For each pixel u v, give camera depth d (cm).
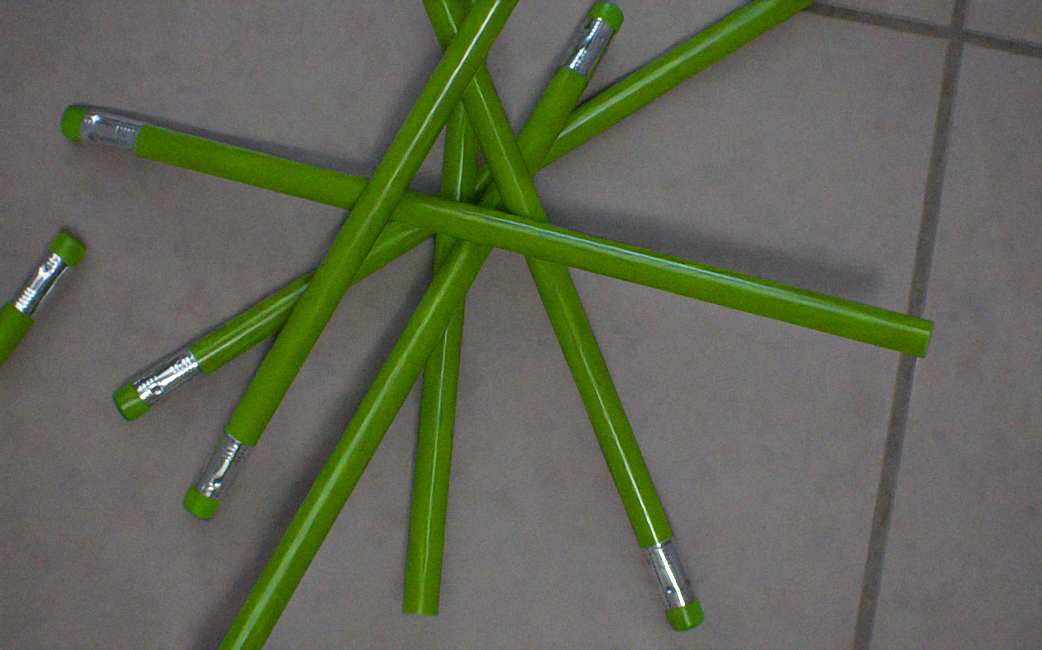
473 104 37.4
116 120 39.2
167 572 38.6
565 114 39.0
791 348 39.4
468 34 36.2
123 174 39.9
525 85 40.3
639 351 39.4
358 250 37.0
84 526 38.7
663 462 39.0
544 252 36.7
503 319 39.5
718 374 39.3
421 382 39.3
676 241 39.8
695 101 40.3
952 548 38.8
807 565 38.7
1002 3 40.7
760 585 38.6
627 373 39.3
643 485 37.7
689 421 39.2
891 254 39.8
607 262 36.3
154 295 39.5
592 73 39.4
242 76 40.3
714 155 40.1
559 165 40.0
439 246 38.4
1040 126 40.3
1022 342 39.5
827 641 38.5
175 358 38.6
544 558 38.7
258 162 38.3
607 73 40.4
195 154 38.6
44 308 39.0
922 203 40.0
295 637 38.4
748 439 39.1
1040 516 38.9
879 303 39.6
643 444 39.1
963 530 38.9
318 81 40.3
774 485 39.0
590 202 39.9
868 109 40.3
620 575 38.6
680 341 39.4
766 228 39.8
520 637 38.4
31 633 38.3
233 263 39.6
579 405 39.2
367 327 39.4
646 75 39.6
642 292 39.6
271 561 35.3
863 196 40.0
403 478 38.9
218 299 39.5
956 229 39.9
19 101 40.2
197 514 38.1
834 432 39.2
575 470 39.0
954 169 40.1
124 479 38.9
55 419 39.1
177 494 38.8
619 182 40.0
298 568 35.3
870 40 40.5
